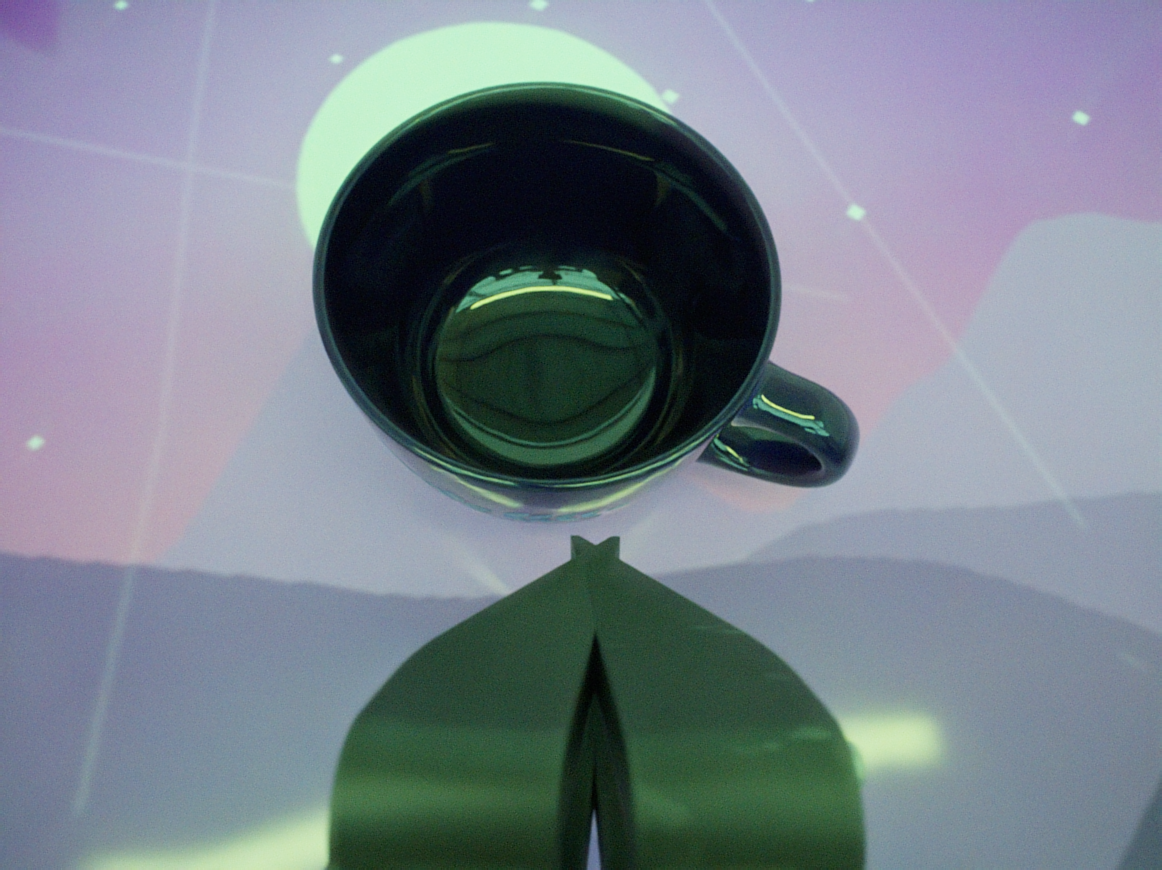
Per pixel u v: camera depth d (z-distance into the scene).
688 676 0.082
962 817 0.221
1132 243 0.293
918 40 0.321
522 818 0.066
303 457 0.245
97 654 0.222
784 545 0.245
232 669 0.223
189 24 0.301
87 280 0.261
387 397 0.204
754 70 0.310
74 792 0.210
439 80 0.299
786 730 0.070
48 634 0.223
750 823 0.066
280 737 0.217
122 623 0.225
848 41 0.319
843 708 0.229
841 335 0.272
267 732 0.218
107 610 0.226
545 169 0.228
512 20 0.312
